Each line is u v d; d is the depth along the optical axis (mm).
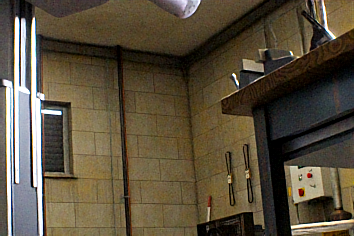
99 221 5819
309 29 5113
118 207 5953
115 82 6306
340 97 1281
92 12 5565
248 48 5829
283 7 5423
